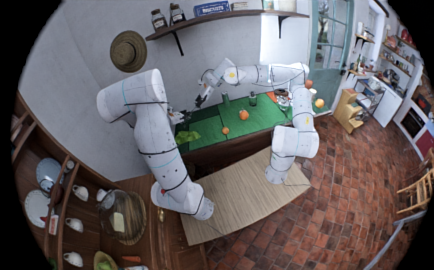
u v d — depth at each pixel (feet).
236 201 2.344
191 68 2.945
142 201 1.694
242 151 3.483
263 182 2.485
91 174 1.403
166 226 1.954
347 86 4.235
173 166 1.015
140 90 0.708
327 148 4.605
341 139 4.644
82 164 1.183
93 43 1.333
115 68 2.181
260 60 3.100
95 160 1.974
